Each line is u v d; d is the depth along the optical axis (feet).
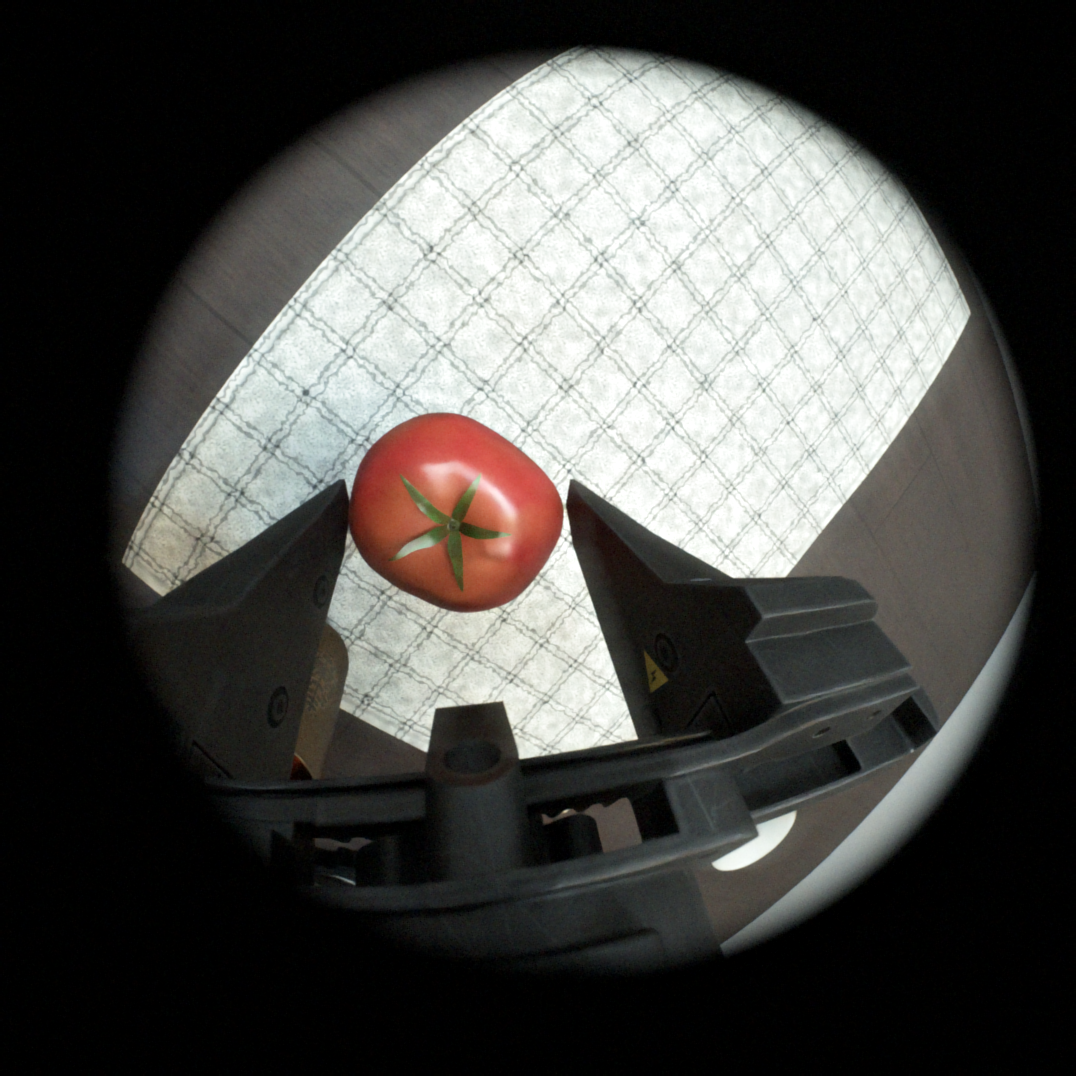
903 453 1.172
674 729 0.271
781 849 1.578
